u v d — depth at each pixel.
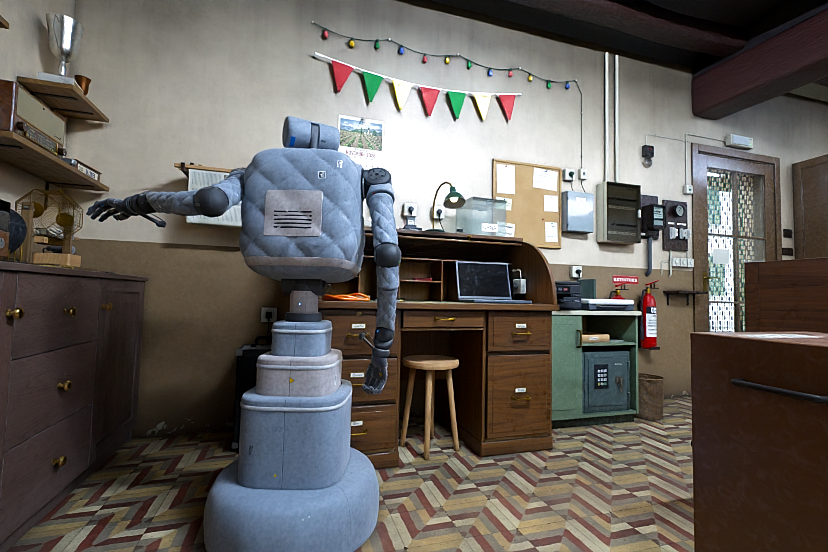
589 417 2.454
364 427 1.746
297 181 1.276
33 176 1.818
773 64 2.870
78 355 1.468
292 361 1.269
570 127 3.032
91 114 1.985
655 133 3.288
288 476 1.212
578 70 3.078
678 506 1.513
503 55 2.881
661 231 3.262
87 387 1.544
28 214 1.394
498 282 2.286
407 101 2.641
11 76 1.659
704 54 3.351
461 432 2.151
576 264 2.994
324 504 1.161
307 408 1.221
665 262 3.260
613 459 1.942
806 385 0.709
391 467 1.794
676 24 2.862
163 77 2.212
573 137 3.037
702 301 3.365
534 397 2.011
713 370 0.863
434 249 2.398
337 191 1.278
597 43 3.144
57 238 1.520
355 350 1.751
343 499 1.199
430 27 2.715
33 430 1.226
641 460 1.938
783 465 0.738
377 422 1.764
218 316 2.242
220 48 2.307
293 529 1.104
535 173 2.902
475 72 2.805
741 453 0.805
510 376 1.975
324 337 1.347
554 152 2.978
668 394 3.209
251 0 2.371
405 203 2.566
